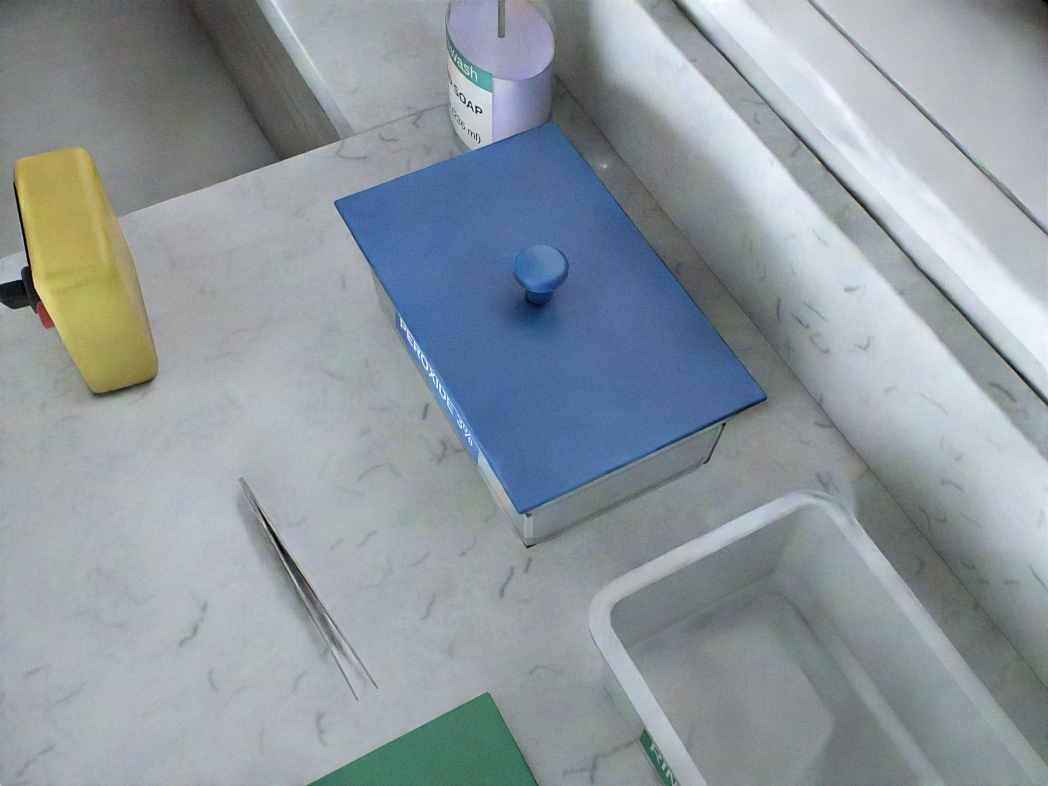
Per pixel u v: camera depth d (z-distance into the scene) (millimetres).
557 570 503
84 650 478
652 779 455
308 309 577
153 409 543
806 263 513
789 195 504
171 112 879
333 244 601
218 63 910
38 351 559
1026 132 432
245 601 491
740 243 558
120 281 492
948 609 497
